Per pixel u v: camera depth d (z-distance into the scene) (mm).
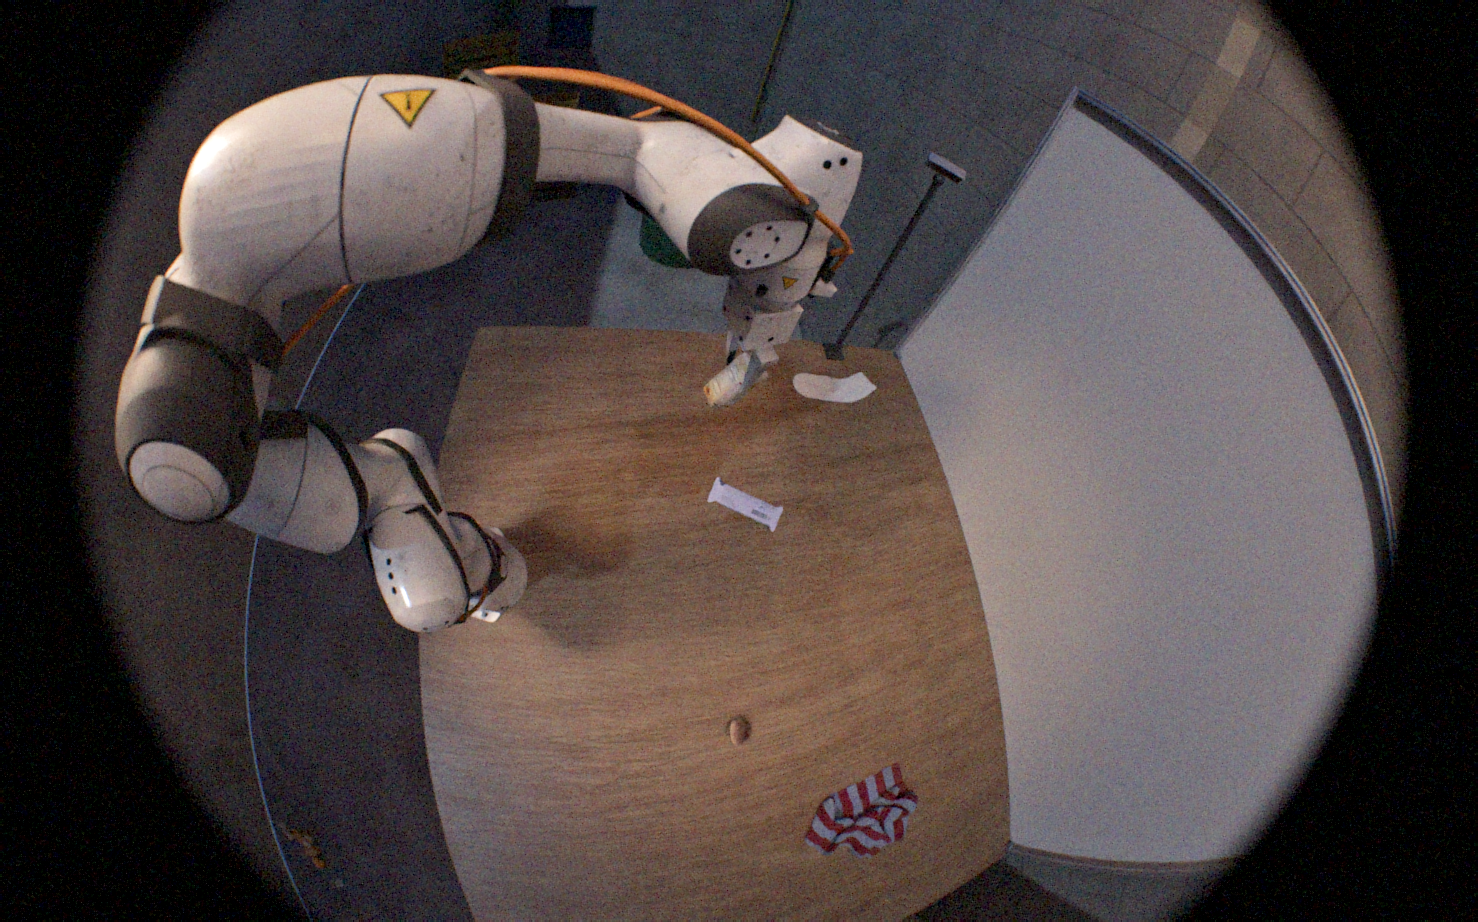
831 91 1916
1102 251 506
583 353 927
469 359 830
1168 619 327
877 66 1402
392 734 739
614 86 150
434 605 276
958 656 723
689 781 488
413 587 267
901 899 332
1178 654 279
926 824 468
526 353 883
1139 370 459
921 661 704
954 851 413
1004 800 496
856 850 413
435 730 399
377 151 80
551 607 608
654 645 623
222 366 57
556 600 618
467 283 2009
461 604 312
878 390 1115
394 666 910
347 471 215
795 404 1004
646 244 2410
